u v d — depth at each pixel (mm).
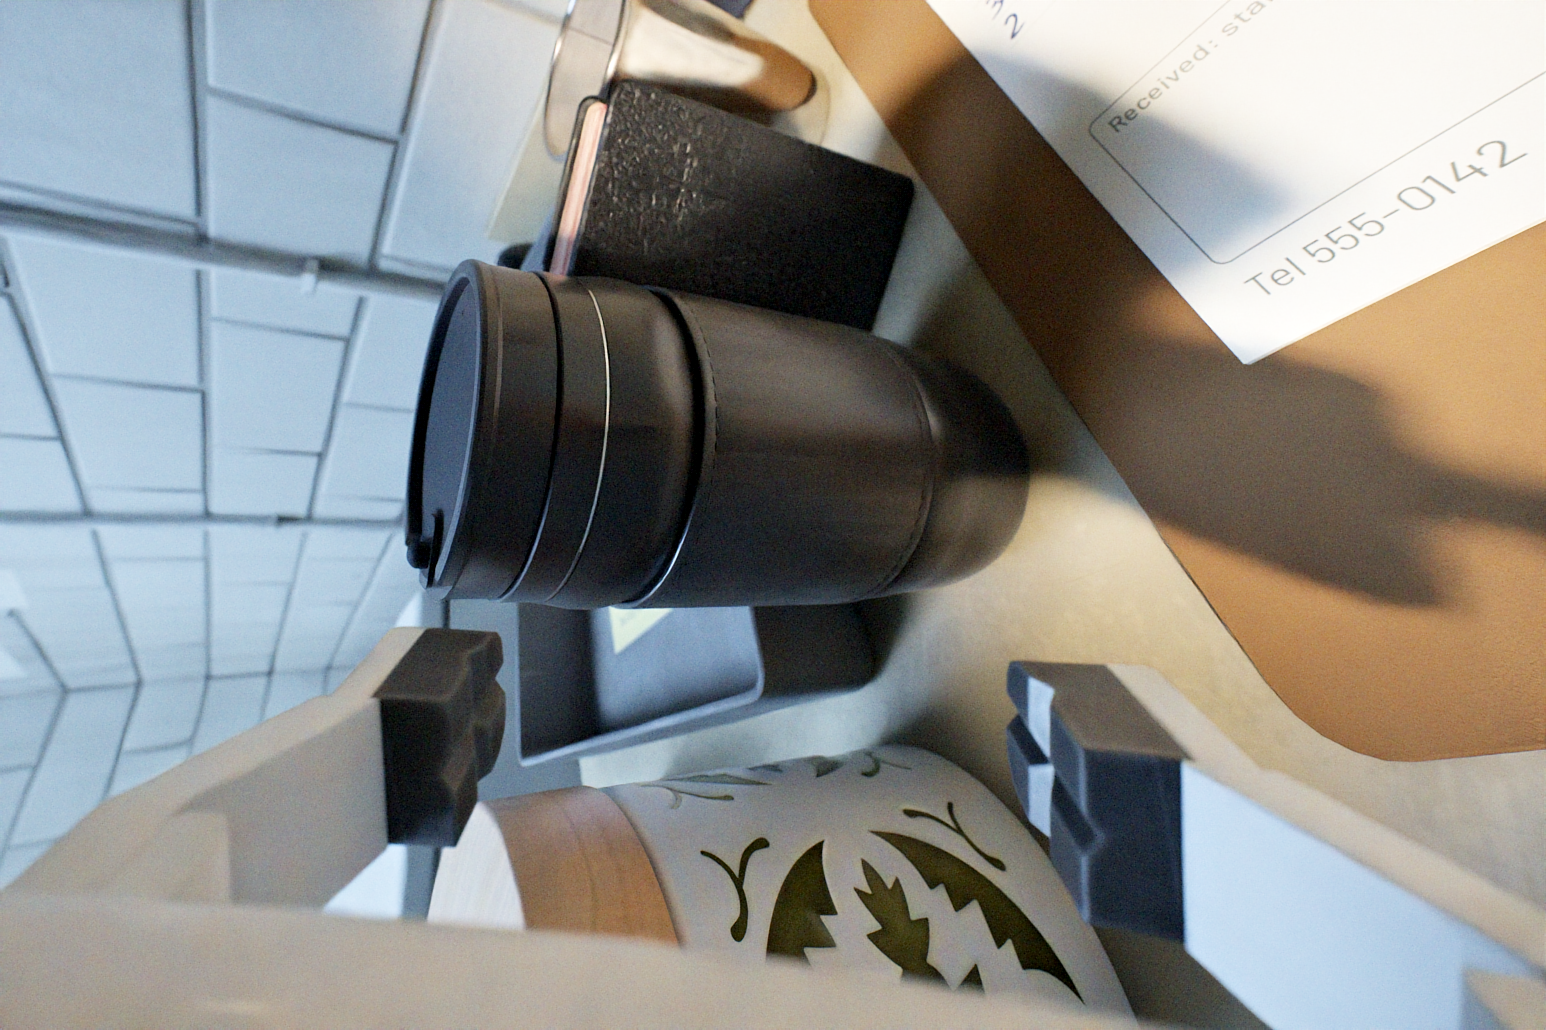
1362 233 139
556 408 127
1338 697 135
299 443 950
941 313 232
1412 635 128
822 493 150
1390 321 136
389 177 607
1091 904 68
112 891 54
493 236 651
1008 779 188
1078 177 193
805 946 139
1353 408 138
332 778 72
